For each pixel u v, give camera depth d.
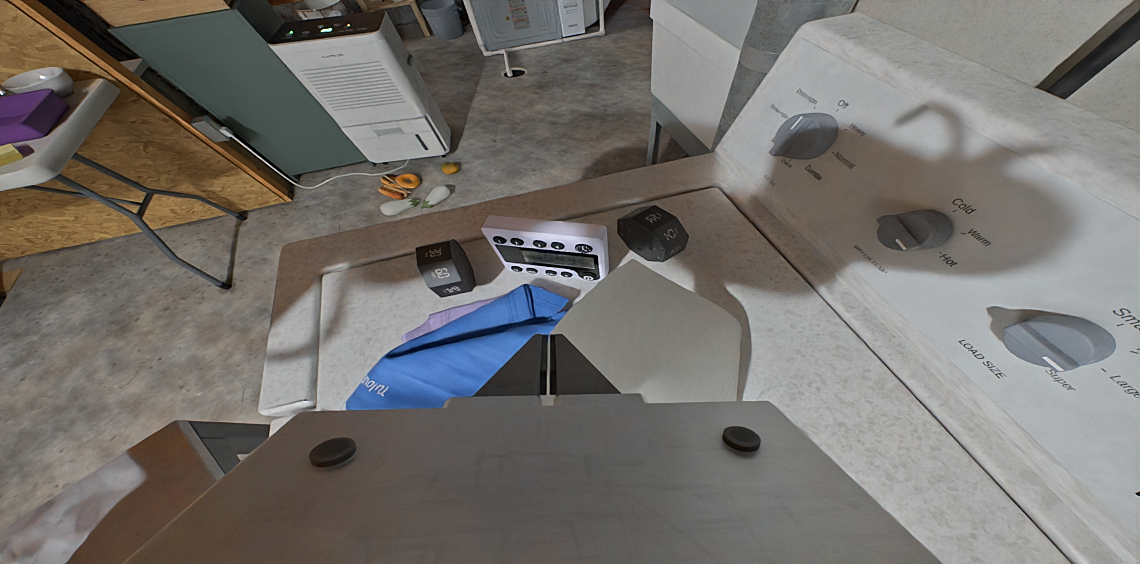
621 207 0.456
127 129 1.348
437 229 0.445
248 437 0.507
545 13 2.499
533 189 1.768
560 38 2.723
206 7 1.236
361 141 1.749
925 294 0.298
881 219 0.286
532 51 2.630
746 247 0.397
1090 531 0.241
